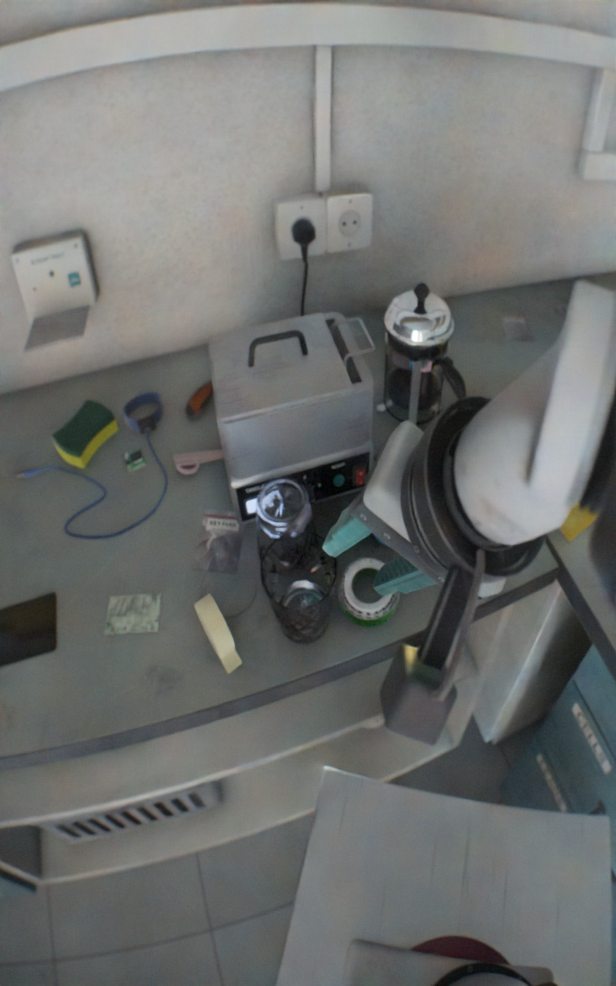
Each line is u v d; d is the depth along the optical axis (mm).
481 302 1037
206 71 639
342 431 591
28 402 720
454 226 960
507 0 754
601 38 822
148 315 792
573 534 646
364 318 958
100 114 602
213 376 566
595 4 812
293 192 794
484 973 287
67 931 720
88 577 532
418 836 515
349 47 705
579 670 670
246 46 619
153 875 857
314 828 511
